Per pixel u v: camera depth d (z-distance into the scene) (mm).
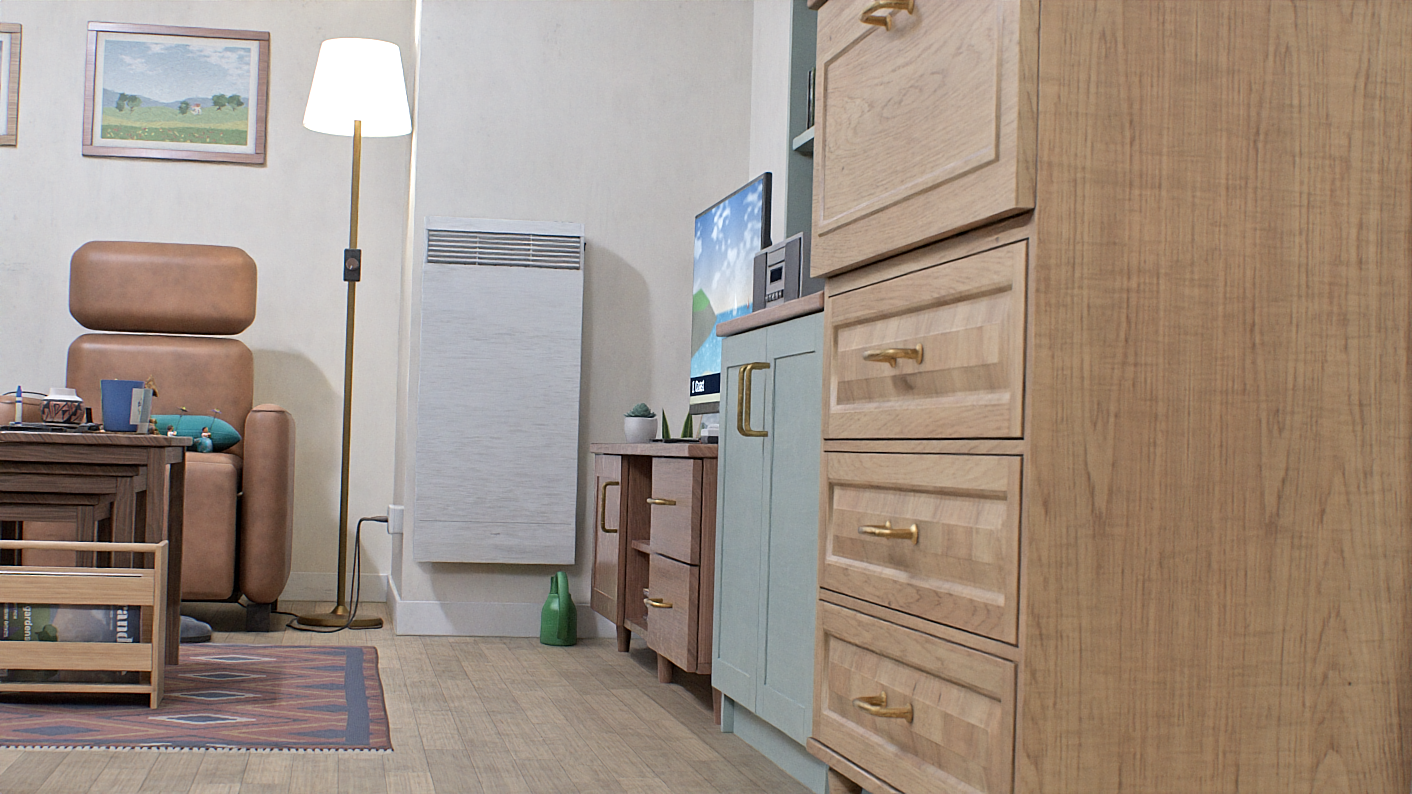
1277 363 1978
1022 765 1923
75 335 6263
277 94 6388
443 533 5271
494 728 3619
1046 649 1930
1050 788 1928
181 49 6326
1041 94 1940
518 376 5314
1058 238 1940
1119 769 1940
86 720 3505
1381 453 1996
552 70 5438
